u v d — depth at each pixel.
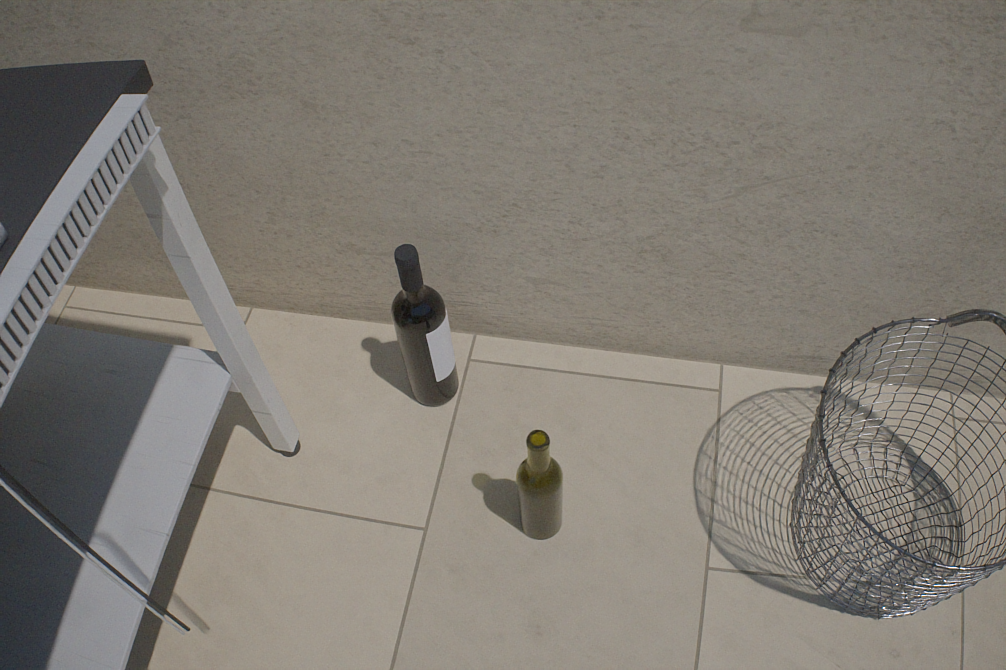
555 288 1.266
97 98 0.685
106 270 1.444
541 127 1.013
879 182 0.974
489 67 0.950
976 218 0.981
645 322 1.295
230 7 0.925
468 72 0.961
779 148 0.967
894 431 1.213
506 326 1.368
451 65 0.957
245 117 1.077
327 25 0.932
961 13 0.750
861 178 0.976
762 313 1.225
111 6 0.937
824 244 1.083
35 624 0.888
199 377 1.098
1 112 0.693
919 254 1.058
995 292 1.082
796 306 1.197
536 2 0.865
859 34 0.811
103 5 0.936
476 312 1.351
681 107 0.948
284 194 1.194
